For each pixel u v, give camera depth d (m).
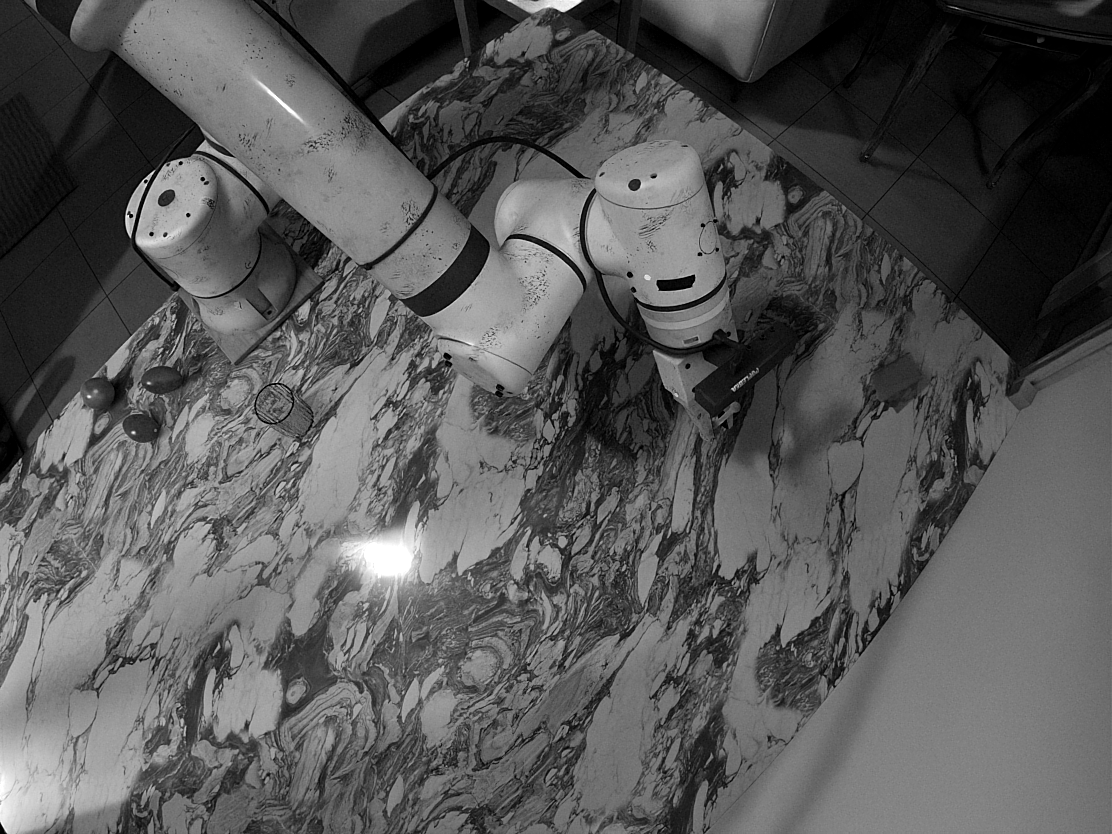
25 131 2.134
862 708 0.753
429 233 0.520
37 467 0.991
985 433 0.982
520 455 0.986
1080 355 0.841
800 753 0.797
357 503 0.969
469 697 0.886
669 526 0.952
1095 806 0.342
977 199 1.938
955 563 0.832
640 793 0.841
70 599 0.923
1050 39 1.296
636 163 0.546
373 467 0.984
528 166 1.139
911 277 1.067
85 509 0.969
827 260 1.077
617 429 0.995
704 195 0.547
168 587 0.932
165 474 0.985
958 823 0.433
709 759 0.852
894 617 0.885
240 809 0.832
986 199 1.939
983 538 0.804
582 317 1.050
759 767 0.846
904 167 1.971
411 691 0.888
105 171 2.041
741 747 0.856
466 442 0.993
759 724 0.864
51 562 0.941
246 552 0.948
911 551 0.930
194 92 0.396
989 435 0.980
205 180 0.798
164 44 0.365
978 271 1.853
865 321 1.043
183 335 1.057
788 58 2.115
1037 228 1.908
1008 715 0.485
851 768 0.656
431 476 0.979
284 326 1.056
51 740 0.852
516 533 0.953
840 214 1.105
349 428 1.003
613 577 0.932
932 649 0.712
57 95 2.194
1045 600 0.562
